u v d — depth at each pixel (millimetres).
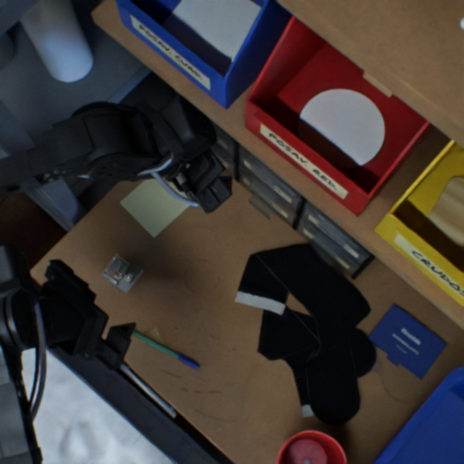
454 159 650
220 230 1143
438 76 377
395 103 663
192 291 1119
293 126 656
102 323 764
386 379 1091
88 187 1219
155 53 675
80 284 803
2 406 614
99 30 980
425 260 599
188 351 1096
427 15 386
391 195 645
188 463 1775
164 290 1118
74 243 1134
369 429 1073
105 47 974
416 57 380
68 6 828
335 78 668
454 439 1067
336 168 642
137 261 1129
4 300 631
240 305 1114
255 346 1100
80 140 705
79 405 1172
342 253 1131
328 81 667
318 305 1113
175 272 1125
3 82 959
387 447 961
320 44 663
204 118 787
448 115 372
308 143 648
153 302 1113
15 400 615
